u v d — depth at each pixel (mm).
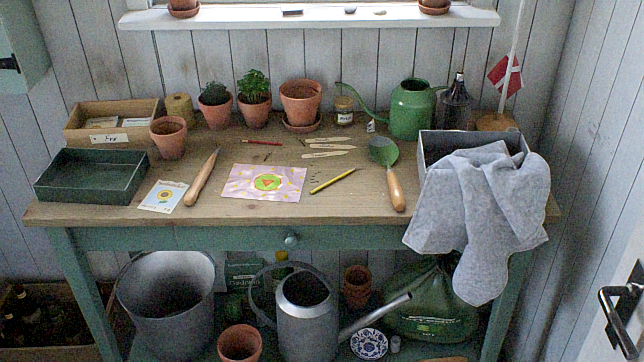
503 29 1439
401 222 1240
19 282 2029
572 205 1425
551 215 1227
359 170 1358
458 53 1480
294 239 1278
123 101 1513
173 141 1355
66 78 1529
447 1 1378
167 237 1326
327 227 1292
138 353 1765
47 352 1795
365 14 1362
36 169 1718
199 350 1740
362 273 1854
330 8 1394
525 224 1196
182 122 1396
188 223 1245
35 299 2036
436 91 1427
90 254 1941
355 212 1240
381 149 1422
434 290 1651
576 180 1398
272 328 1750
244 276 1792
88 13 1418
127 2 1389
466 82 1531
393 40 1458
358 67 1505
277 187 1309
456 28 1438
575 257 1407
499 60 1491
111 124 1503
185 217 1236
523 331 1787
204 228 1295
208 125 1503
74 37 1457
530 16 1418
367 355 1737
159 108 1515
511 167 1228
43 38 1464
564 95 1465
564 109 1465
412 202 1264
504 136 1352
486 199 1206
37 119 1609
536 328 1675
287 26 1348
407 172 1350
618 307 906
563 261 1479
